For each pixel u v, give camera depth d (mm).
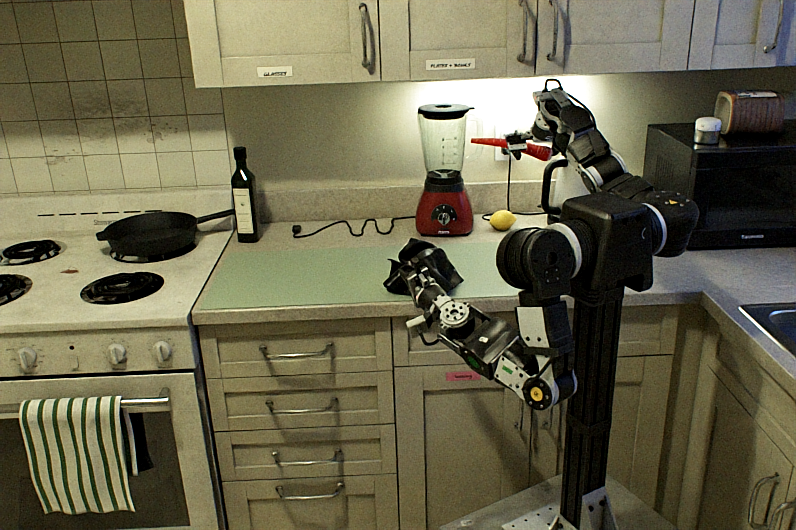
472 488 1884
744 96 1854
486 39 1731
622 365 1749
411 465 1840
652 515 1595
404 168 2173
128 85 2046
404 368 1731
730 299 1603
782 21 1687
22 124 2077
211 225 2142
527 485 1877
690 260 1820
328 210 2192
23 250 2014
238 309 1635
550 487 1691
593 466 1401
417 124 2123
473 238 2018
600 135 1503
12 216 2125
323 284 1745
